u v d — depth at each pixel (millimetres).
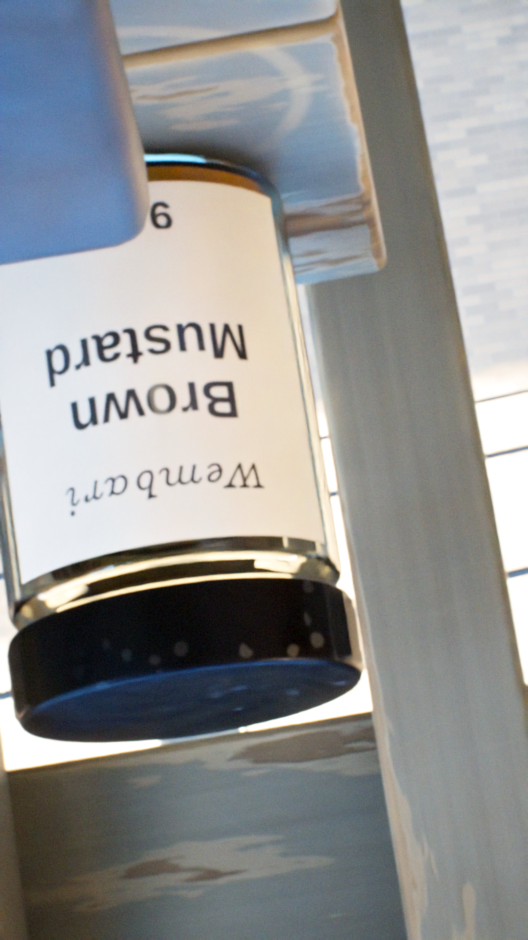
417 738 567
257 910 598
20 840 608
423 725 568
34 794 611
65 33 322
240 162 481
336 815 602
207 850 603
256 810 604
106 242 370
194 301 456
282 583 446
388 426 587
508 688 568
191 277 458
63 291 458
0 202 356
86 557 445
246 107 457
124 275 456
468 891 557
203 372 453
